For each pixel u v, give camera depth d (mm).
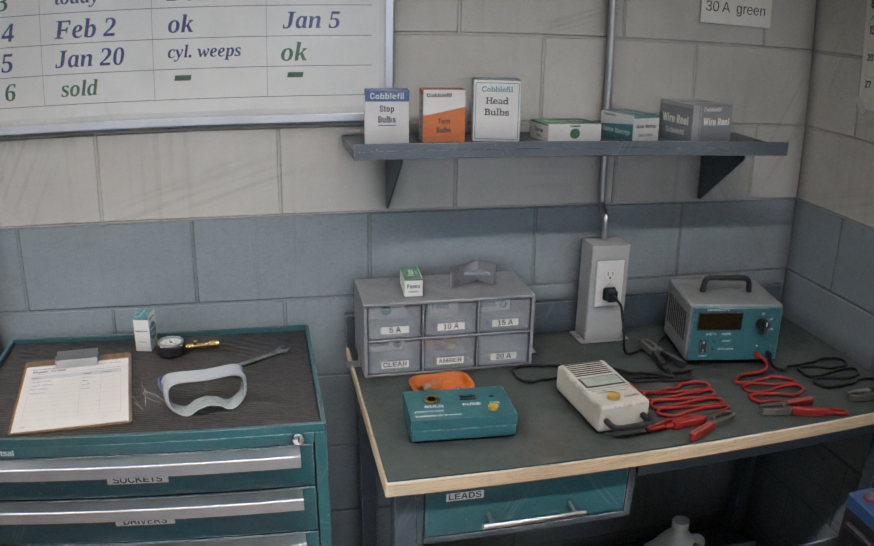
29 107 1543
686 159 1937
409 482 1331
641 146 1656
